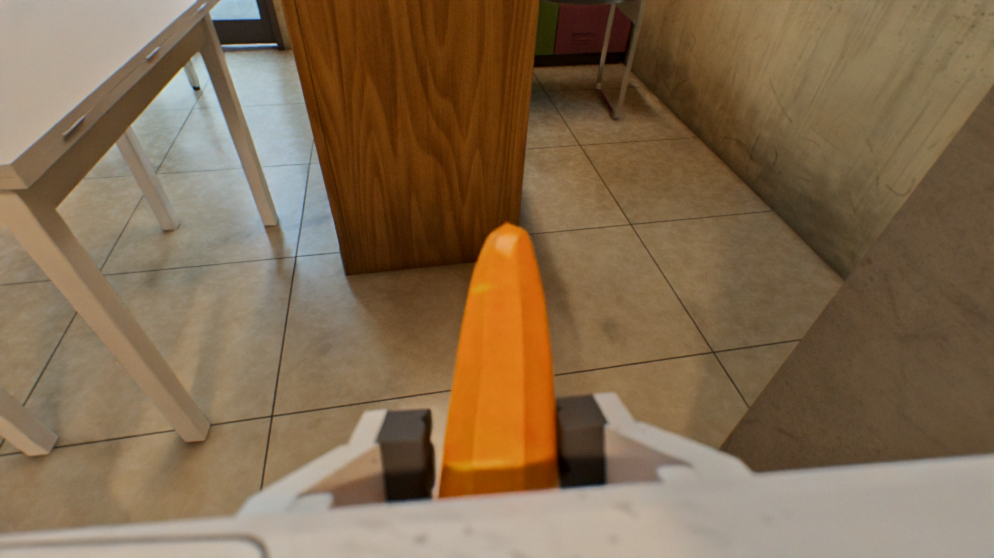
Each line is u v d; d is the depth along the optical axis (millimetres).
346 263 1525
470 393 98
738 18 1978
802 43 1686
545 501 59
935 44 1276
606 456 94
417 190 1390
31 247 724
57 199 752
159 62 1060
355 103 1186
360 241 1476
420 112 1233
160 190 1616
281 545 54
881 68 1423
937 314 451
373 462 91
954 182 426
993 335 409
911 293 473
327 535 55
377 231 1462
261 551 53
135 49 917
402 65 1145
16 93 766
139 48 921
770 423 688
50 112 724
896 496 55
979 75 1188
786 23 1744
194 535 57
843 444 570
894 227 483
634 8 2137
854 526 51
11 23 999
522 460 90
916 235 463
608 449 93
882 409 516
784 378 652
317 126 1207
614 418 96
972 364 427
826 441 594
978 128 404
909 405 487
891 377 502
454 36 1123
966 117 1224
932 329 457
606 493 60
